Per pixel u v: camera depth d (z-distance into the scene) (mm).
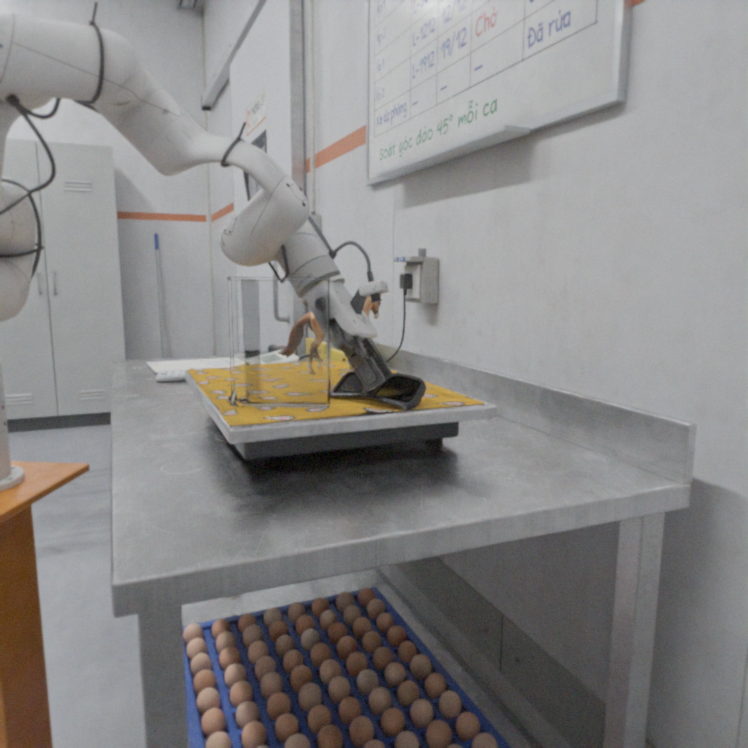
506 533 696
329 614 1432
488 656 1412
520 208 1218
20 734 895
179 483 791
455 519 679
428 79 1496
